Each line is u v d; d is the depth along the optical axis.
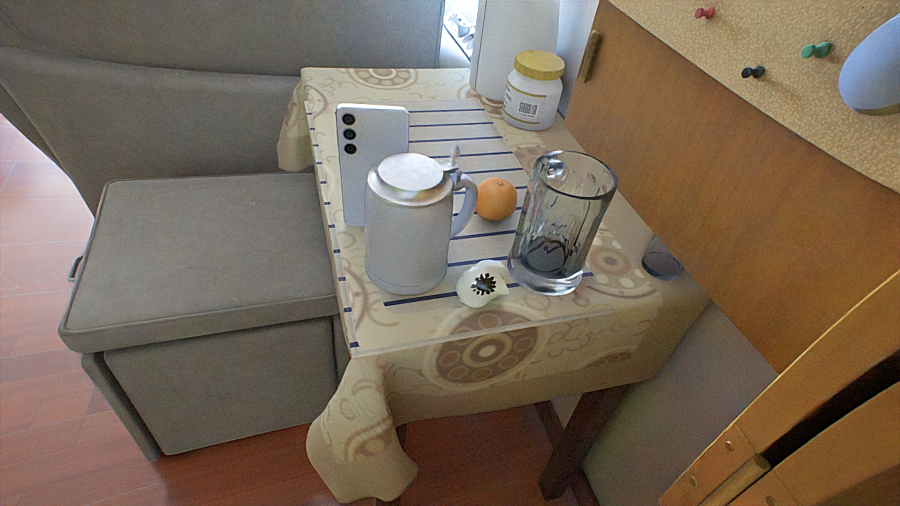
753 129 0.426
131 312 0.801
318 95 0.846
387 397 0.579
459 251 0.618
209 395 0.961
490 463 1.140
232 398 0.989
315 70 0.905
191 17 0.986
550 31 0.869
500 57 0.874
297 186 1.076
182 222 0.952
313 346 0.951
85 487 1.031
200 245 0.915
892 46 0.311
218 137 1.137
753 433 0.260
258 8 0.989
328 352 0.982
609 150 0.614
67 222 1.514
